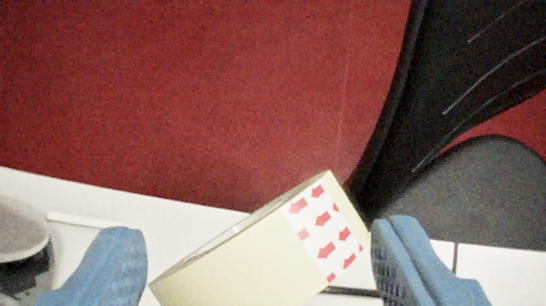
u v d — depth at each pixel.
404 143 0.436
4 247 0.306
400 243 0.105
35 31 1.536
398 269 0.097
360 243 0.110
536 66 0.524
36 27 1.542
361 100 1.452
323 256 0.101
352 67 1.492
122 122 1.415
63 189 0.409
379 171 0.463
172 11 1.560
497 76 0.477
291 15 1.558
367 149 0.460
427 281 0.087
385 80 1.478
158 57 1.495
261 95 1.452
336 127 1.419
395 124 0.429
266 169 1.370
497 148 0.763
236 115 1.427
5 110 1.426
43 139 1.392
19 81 1.465
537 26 0.445
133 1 1.576
